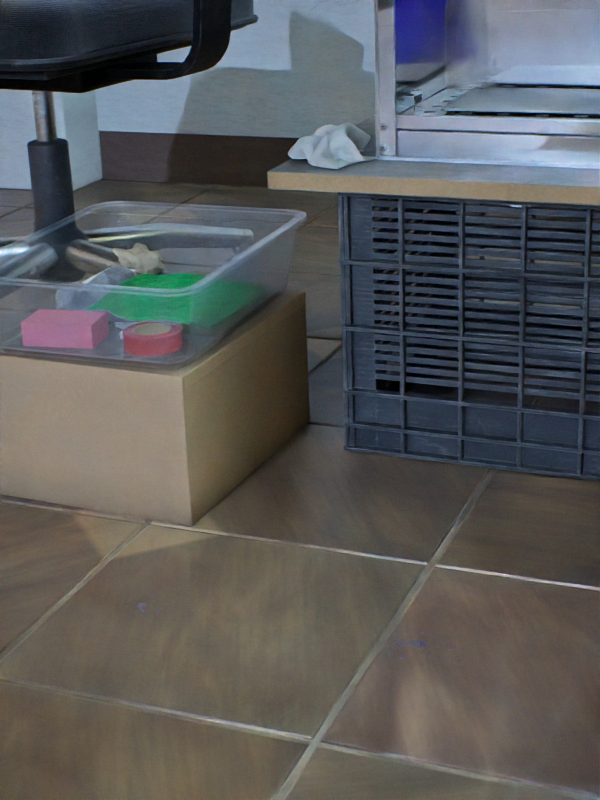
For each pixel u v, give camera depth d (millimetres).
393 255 1445
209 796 978
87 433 1386
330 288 2112
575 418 1433
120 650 1163
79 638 1184
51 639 1184
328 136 1451
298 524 1371
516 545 1313
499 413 1462
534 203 1361
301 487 1451
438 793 971
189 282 1513
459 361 1449
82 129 2807
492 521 1362
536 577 1254
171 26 1711
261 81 2700
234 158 2777
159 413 1343
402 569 1277
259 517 1388
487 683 1097
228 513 1399
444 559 1293
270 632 1182
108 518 1404
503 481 1447
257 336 1460
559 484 1435
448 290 1436
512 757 1007
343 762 1009
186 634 1183
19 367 1392
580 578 1249
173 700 1091
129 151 2858
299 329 1561
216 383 1386
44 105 1833
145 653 1157
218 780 994
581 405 1416
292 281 2155
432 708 1068
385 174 1408
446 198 1392
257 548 1325
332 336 1902
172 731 1052
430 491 1430
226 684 1110
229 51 2703
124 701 1094
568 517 1364
